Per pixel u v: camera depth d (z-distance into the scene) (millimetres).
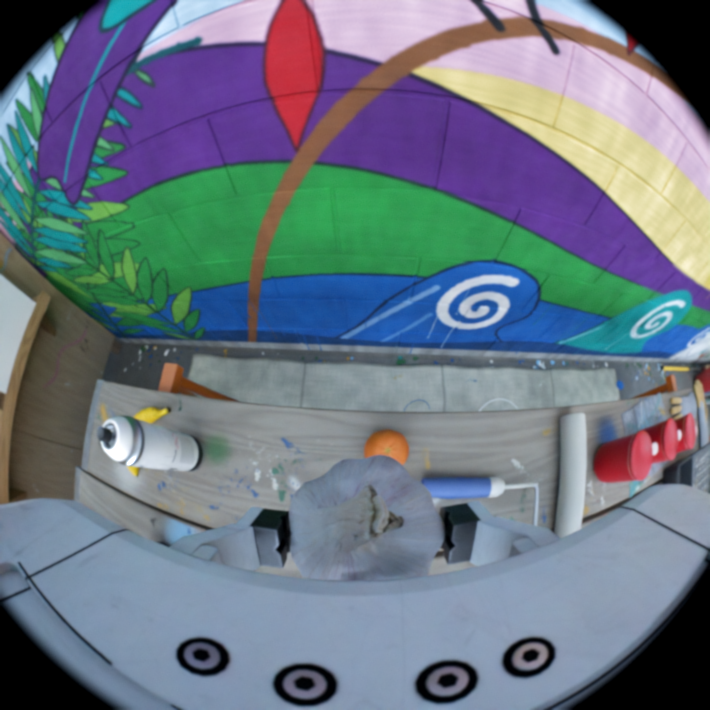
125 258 642
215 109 295
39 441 606
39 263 573
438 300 791
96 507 344
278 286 788
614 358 1021
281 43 197
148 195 447
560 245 494
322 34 187
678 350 789
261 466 390
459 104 274
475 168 383
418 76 243
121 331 1164
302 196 492
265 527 72
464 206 471
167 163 382
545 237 487
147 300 875
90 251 585
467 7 103
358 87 275
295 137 367
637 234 352
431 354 1158
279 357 1207
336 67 243
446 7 114
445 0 102
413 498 72
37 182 272
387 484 77
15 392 431
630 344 852
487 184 409
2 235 338
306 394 1127
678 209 199
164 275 735
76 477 369
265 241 616
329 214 535
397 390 1108
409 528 65
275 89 276
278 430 414
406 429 401
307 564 63
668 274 392
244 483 379
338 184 462
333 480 80
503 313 809
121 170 363
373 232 575
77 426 877
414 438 395
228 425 420
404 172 422
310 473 383
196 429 419
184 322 1033
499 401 1048
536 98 212
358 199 493
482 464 366
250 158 403
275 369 1182
